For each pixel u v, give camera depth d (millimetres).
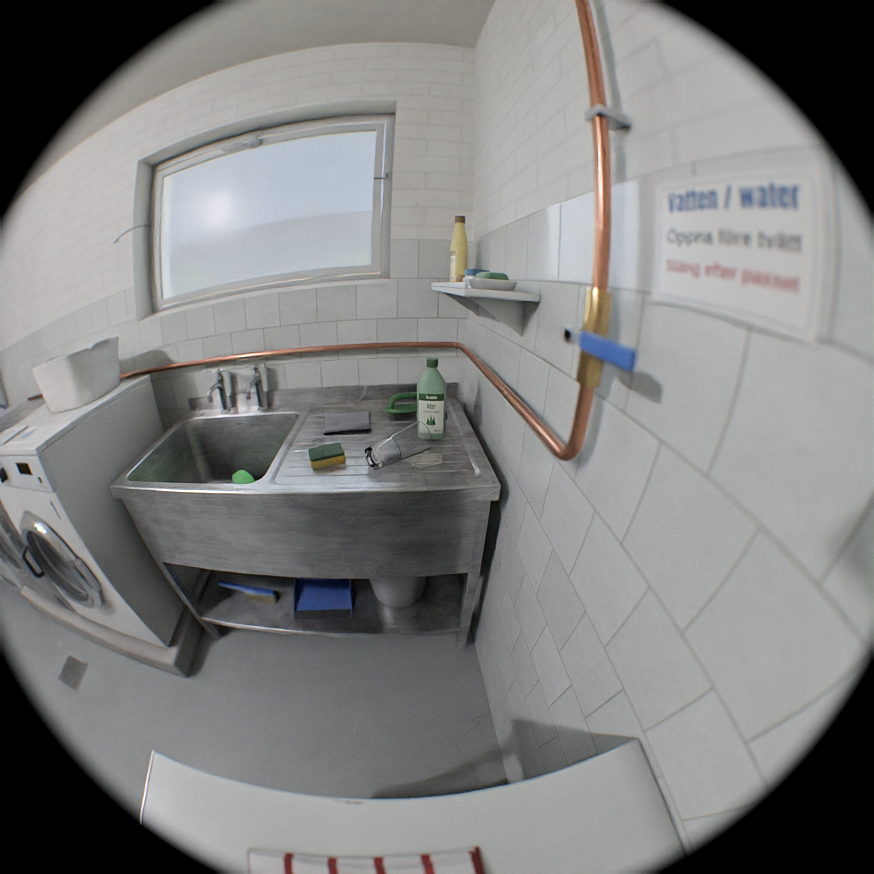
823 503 104
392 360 1233
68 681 470
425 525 815
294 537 787
